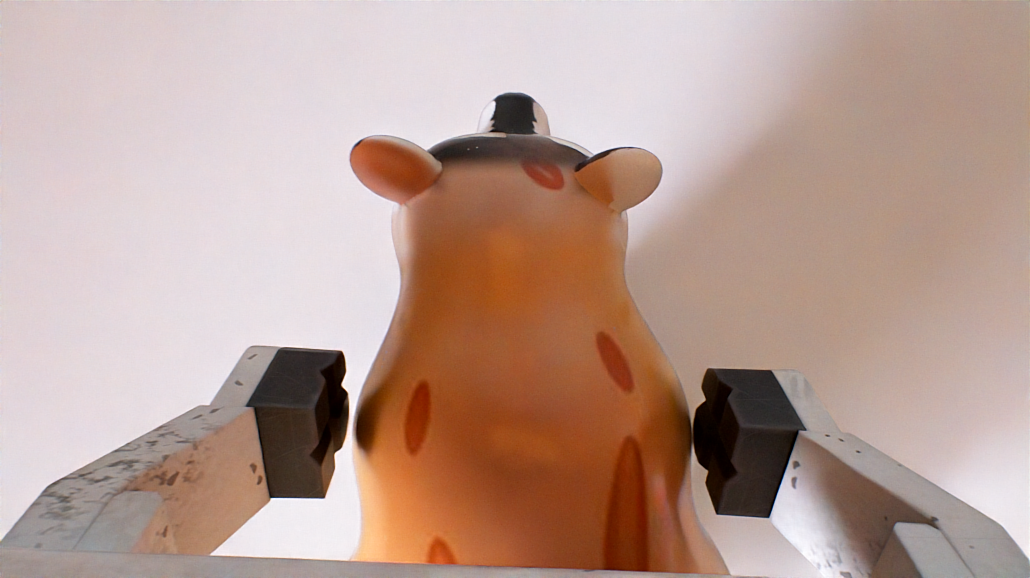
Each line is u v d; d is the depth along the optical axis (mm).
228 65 184
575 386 93
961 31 188
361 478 103
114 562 57
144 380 178
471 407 92
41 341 178
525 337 94
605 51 186
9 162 182
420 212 101
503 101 118
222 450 86
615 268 105
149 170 182
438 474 91
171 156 182
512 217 96
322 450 97
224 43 185
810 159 185
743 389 98
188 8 185
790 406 95
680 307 181
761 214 184
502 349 93
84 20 185
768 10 188
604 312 100
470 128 184
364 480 102
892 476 82
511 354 93
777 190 184
